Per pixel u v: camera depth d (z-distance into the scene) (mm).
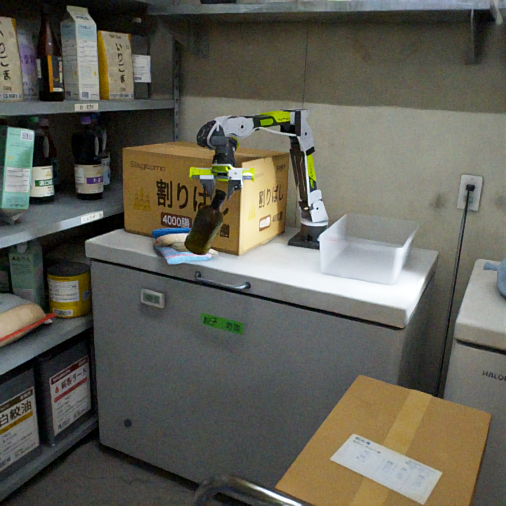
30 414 1847
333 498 964
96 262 1823
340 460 1060
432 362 2074
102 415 2009
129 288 1786
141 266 1732
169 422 1860
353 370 1487
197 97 2242
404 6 1527
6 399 1748
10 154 1644
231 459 1774
